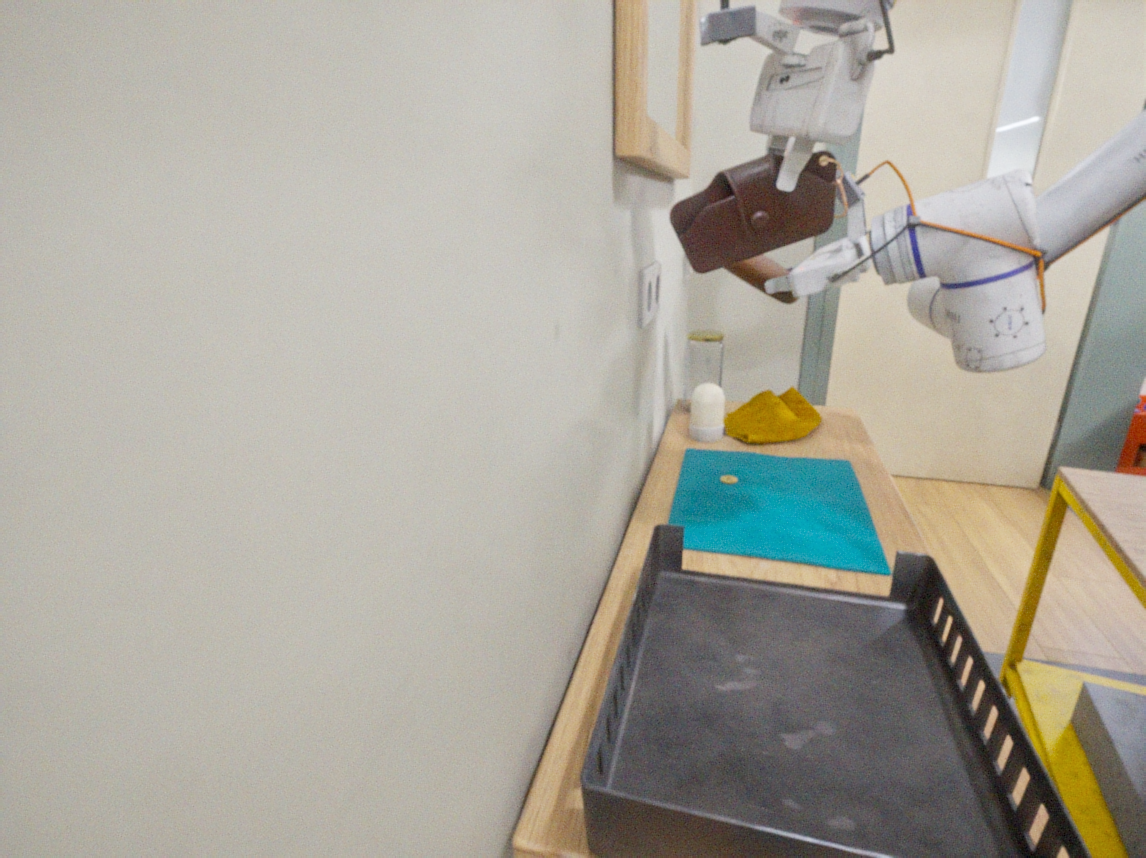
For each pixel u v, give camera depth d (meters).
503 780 0.376
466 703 0.310
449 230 0.255
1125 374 2.298
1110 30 1.973
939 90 2.161
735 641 0.512
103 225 0.118
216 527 0.150
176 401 0.136
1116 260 2.185
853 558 0.627
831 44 0.496
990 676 0.397
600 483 0.595
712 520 0.710
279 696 0.176
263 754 0.171
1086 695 1.165
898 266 0.765
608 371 0.594
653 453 0.988
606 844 0.339
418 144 0.227
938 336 2.428
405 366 0.229
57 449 0.113
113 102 0.118
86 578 0.120
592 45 0.451
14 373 0.105
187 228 0.136
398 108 0.212
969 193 0.713
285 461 0.171
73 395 0.115
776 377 1.405
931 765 0.395
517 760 0.400
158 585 0.135
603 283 0.544
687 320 1.416
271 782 0.175
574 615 0.529
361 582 0.212
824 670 0.478
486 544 0.321
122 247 0.122
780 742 0.415
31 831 0.113
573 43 0.405
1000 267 0.711
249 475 0.159
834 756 0.403
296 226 0.169
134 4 0.121
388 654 0.233
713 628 0.528
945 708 0.439
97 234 0.117
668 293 1.029
